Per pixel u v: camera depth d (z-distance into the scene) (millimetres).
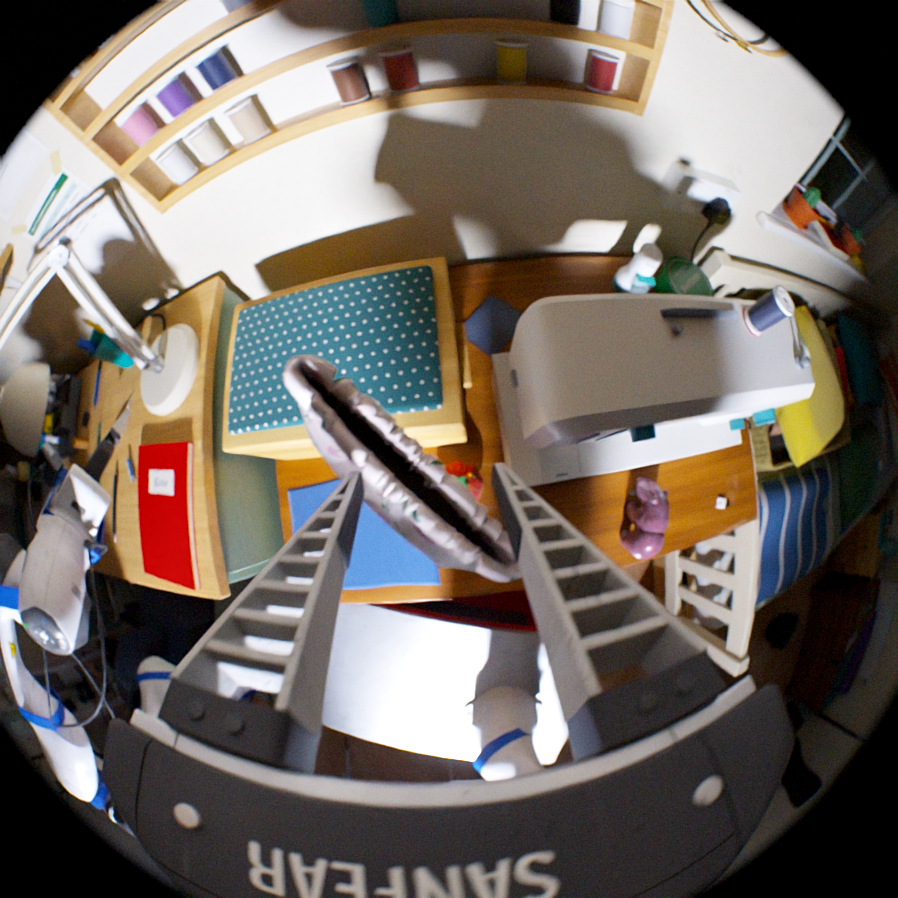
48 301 236
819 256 311
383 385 345
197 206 280
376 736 620
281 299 375
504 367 435
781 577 519
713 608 590
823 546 490
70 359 434
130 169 134
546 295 519
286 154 258
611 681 1057
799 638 866
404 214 418
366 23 100
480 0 76
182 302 422
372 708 633
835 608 627
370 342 353
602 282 512
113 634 1048
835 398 381
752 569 456
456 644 638
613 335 225
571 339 228
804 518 538
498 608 955
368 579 494
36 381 181
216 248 377
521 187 375
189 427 387
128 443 404
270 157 254
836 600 640
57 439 439
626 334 224
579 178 347
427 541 152
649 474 467
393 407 341
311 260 482
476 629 638
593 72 143
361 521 506
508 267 532
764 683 871
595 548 84
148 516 367
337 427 115
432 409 343
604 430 230
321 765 1116
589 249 526
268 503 540
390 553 496
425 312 350
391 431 121
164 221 273
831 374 386
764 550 560
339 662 656
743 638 434
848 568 657
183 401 394
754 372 206
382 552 497
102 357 348
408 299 354
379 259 519
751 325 206
